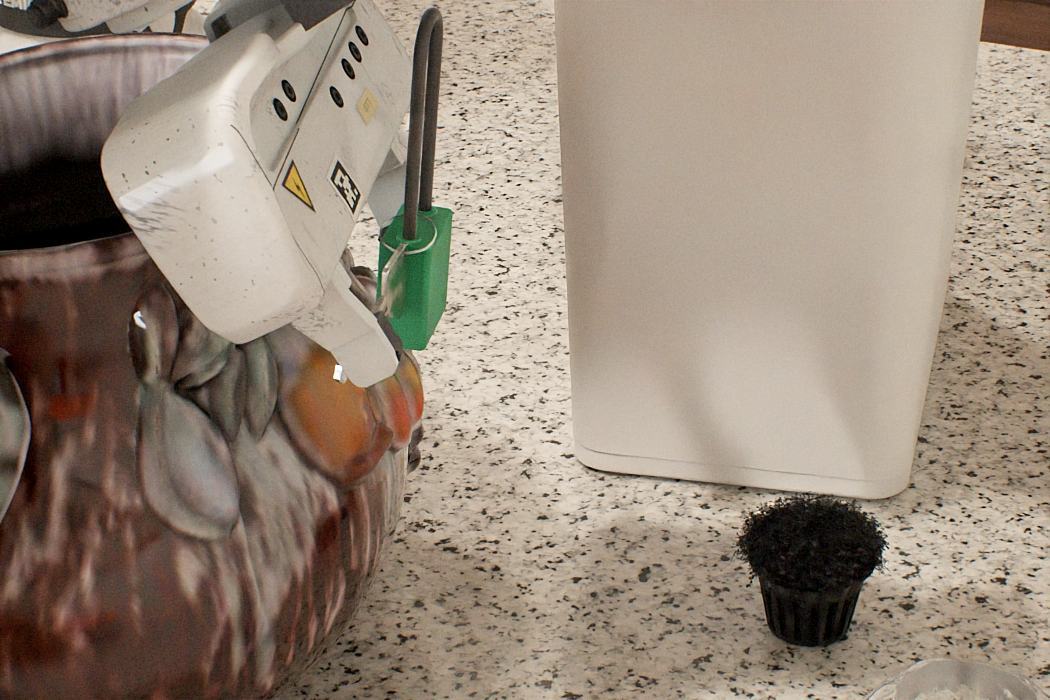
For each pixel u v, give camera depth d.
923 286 1.084
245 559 0.892
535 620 1.041
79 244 0.847
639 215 1.085
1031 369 1.251
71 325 0.862
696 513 1.122
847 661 1.012
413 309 0.877
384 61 0.913
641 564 1.082
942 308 1.301
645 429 1.136
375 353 0.832
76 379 0.869
